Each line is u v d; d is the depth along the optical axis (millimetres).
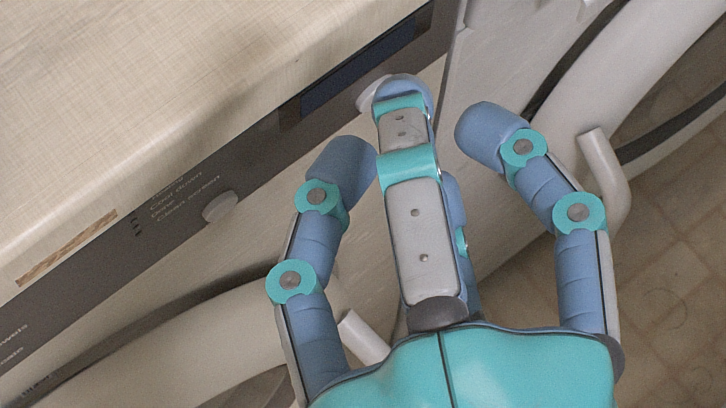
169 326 818
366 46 682
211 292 896
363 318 1223
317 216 429
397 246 372
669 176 1538
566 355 360
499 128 431
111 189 555
